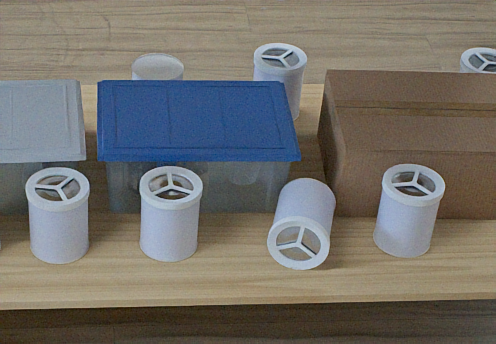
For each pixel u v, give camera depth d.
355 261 2.060
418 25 3.214
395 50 3.099
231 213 2.153
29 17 3.149
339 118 2.132
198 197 1.973
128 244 2.068
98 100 2.170
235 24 3.171
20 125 2.086
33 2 3.217
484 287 2.021
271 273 2.024
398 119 2.138
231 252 2.064
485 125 2.136
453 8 3.303
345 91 2.207
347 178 2.099
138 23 3.150
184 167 2.186
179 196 1.975
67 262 2.018
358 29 3.180
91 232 2.090
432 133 2.107
